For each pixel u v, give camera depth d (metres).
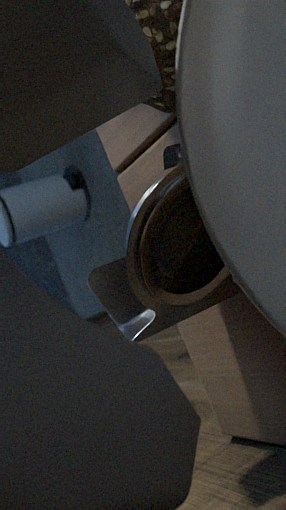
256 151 0.113
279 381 0.214
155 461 0.076
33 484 0.051
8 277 0.054
